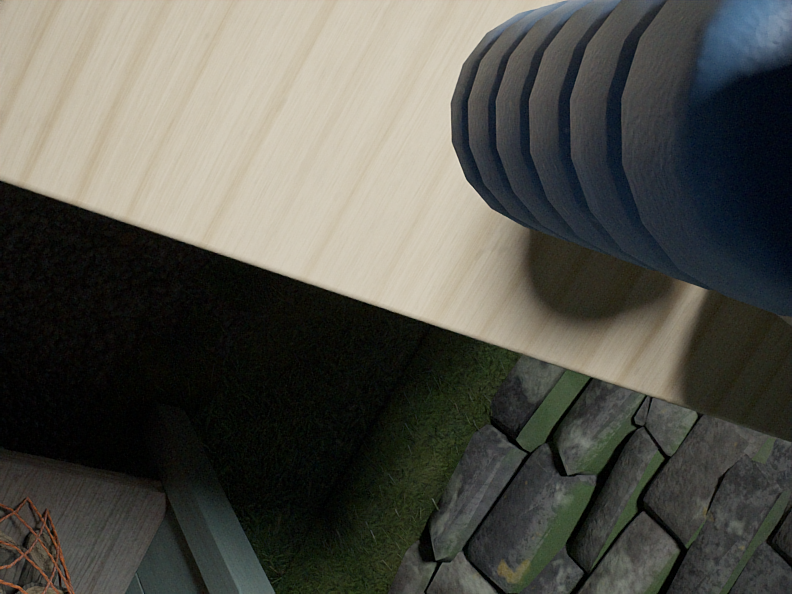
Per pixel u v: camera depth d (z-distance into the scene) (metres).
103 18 0.237
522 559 1.419
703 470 1.258
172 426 1.203
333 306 1.295
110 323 1.156
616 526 1.347
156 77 0.251
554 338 0.363
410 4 0.273
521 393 1.478
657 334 0.388
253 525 1.416
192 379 1.244
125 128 0.253
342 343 1.331
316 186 0.288
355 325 1.326
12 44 0.229
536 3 0.291
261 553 1.450
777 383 0.445
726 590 1.216
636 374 0.394
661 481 1.300
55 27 0.232
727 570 1.210
